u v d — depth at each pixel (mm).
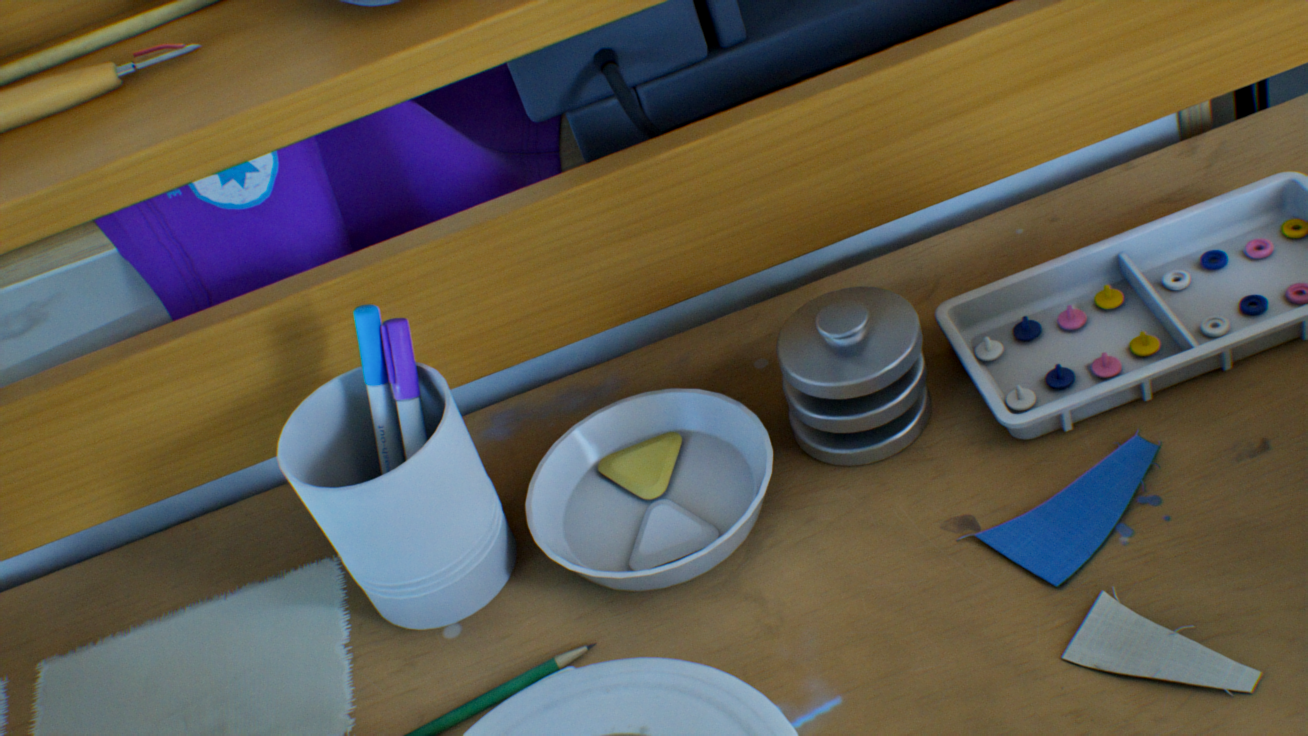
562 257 861
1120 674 712
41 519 883
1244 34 877
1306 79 2244
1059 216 934
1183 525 758
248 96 645
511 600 838
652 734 621
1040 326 865
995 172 892
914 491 817
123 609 911
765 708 617
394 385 813
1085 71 867
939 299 911
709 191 858
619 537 843
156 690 859
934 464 826
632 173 841
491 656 815
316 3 686
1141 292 861
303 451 824
